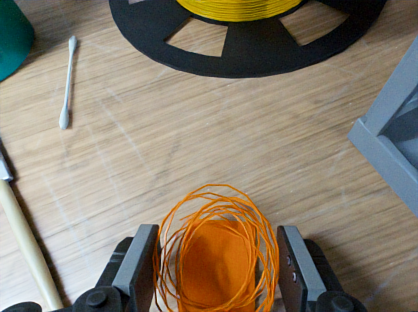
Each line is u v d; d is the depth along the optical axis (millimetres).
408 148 140
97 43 204
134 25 203
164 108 173
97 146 166
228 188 146
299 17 194
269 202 141
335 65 173
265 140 156
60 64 198
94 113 176
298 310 87
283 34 185
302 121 159
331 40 178
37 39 212
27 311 76
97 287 84
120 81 186
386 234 129
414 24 181
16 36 193
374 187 139
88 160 162
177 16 203
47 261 140
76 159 163
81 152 165
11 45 191
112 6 215
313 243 111
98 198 151
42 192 156
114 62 194
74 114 178
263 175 147
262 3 183
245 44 184
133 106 176
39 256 135
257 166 150
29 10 228
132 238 115
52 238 144
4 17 183
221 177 149
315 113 160
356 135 144
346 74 170
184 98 174
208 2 187
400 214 132
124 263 95
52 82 192
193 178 151
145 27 201
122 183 154
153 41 194
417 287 119
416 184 122
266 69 174
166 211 144
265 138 157
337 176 143
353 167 144
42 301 132
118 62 193
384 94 116
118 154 162
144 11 209
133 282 87
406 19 183
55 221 148
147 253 102
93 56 198
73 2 227
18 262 141
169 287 129
